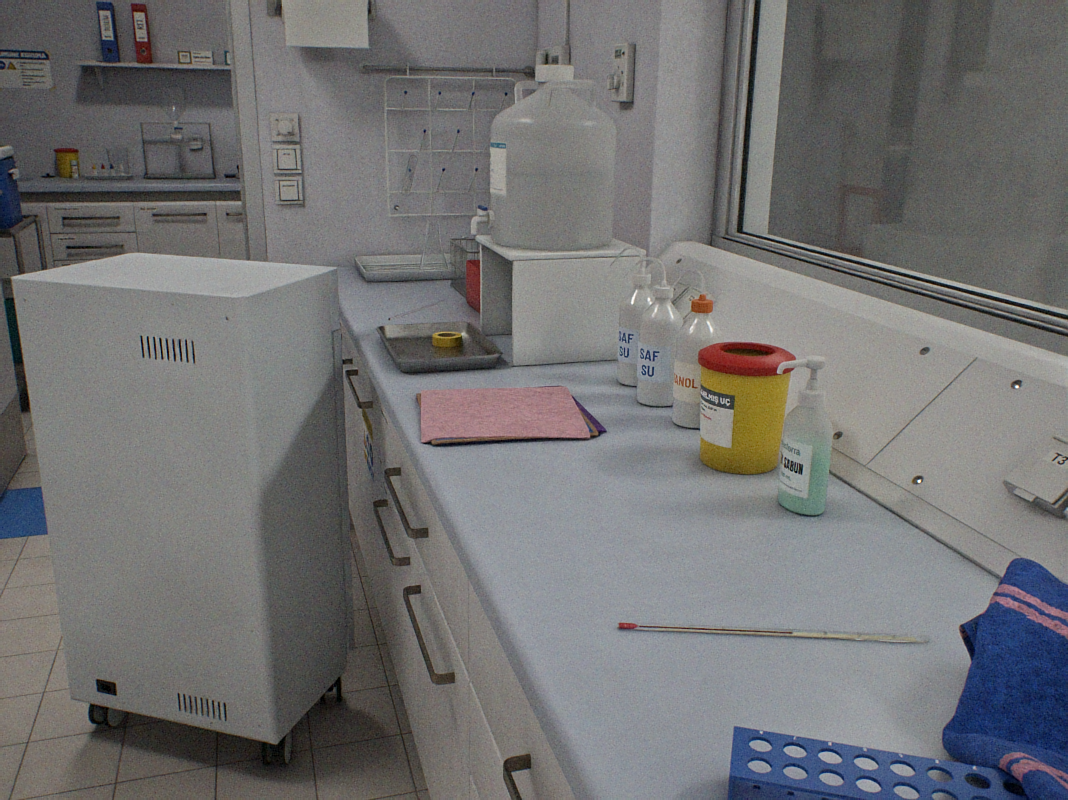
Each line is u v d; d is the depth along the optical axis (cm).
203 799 205.0
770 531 120.4
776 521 123.2
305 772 213.2
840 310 164.9
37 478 373.5
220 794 206.5
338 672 229.3
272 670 201.3
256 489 189.2
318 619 217.4
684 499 129.6
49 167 608.5
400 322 229.9
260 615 196.9
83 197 564.5
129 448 195.4
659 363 165.9
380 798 205.5
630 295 177.5
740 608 102.0
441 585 154.3
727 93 223.1
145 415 191.9
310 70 287.4
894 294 170.0
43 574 299.5
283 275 199.7
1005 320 145.9
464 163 307.4
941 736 82.1
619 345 180.4
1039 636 80.7
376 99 294.7
